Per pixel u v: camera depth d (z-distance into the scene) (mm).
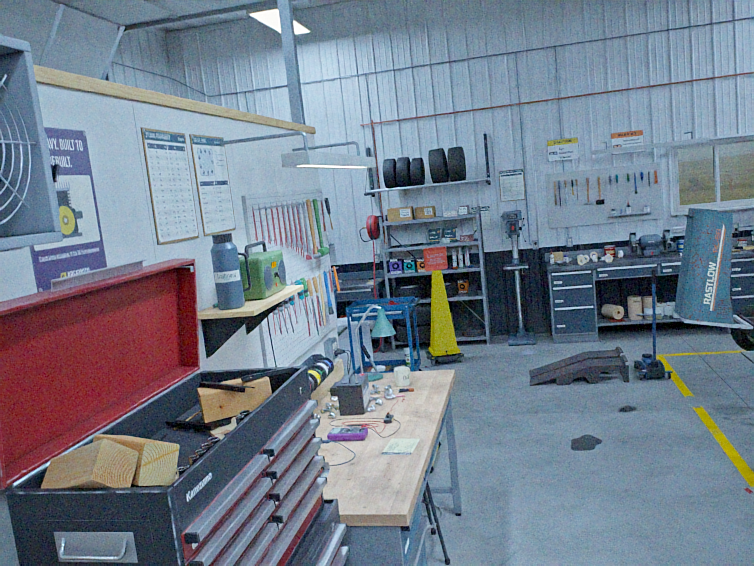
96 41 7083
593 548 3679
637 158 8133
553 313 7993
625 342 7793
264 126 3283
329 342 3933
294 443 2007
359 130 8749
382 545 2418
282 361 3227
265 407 1850
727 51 7764
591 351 6929
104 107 2017
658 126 8032
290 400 2041
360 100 8676
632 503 4117
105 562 1396
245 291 2483
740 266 7503
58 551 1415
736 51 7729
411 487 2570
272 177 3337
